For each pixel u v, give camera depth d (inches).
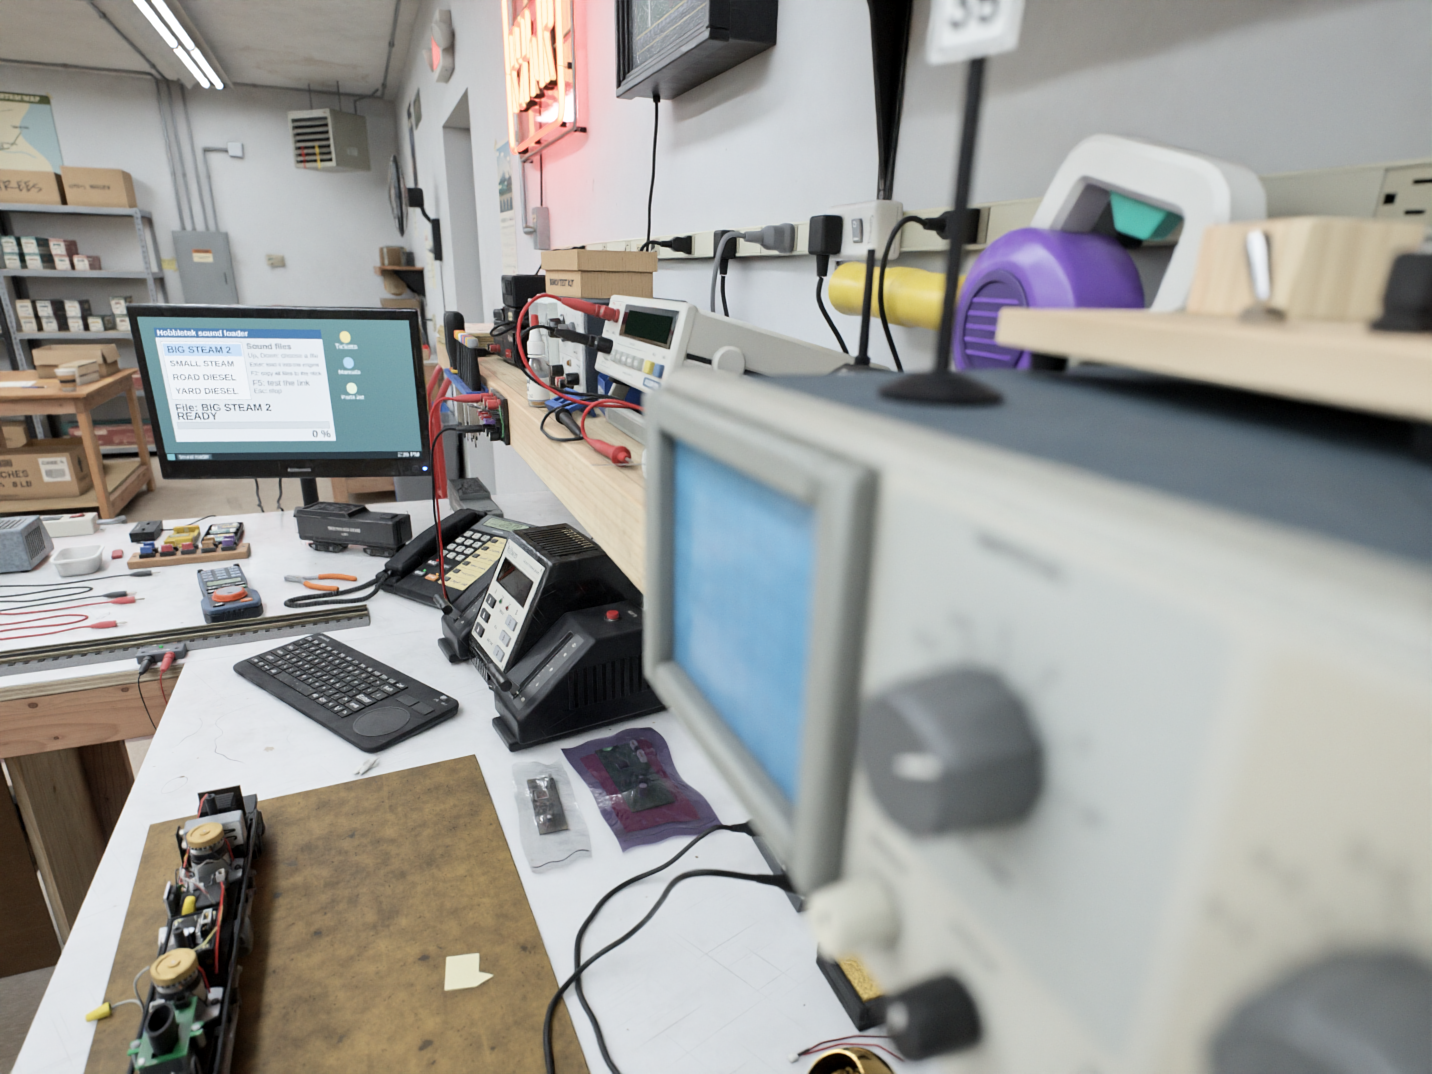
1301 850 3.44
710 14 34.35
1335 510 4.74
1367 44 15.54
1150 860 4.16
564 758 38.19
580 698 38.69
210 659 47.01
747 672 8.72
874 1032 24.64
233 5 169.21
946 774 4.53
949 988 5.62
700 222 45.90
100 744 74.76
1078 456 6.06
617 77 46.20
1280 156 17.20
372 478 207.16
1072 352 9.58
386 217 271.28
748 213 40.29
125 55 212.13
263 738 39.28
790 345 26.49
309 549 65.63
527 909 28.95
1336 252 9.34
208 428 61.64
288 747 38.59
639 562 22.56
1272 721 3.49
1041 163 23.10
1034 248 18.26
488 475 176.83
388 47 198.76
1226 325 7.82
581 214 68.95
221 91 244.44
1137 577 4.05
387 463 64.45
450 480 73.35
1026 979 5.14
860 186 31.31
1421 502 4.96
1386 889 3.15
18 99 228.13
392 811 34.02
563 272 40.01
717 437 8.02
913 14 27.39
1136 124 20.22
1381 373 5.87
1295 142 16.90
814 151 34.06
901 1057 5.55
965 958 5.71
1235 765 3.67
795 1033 24.55
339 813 33.82
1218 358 7.38
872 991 24.86
